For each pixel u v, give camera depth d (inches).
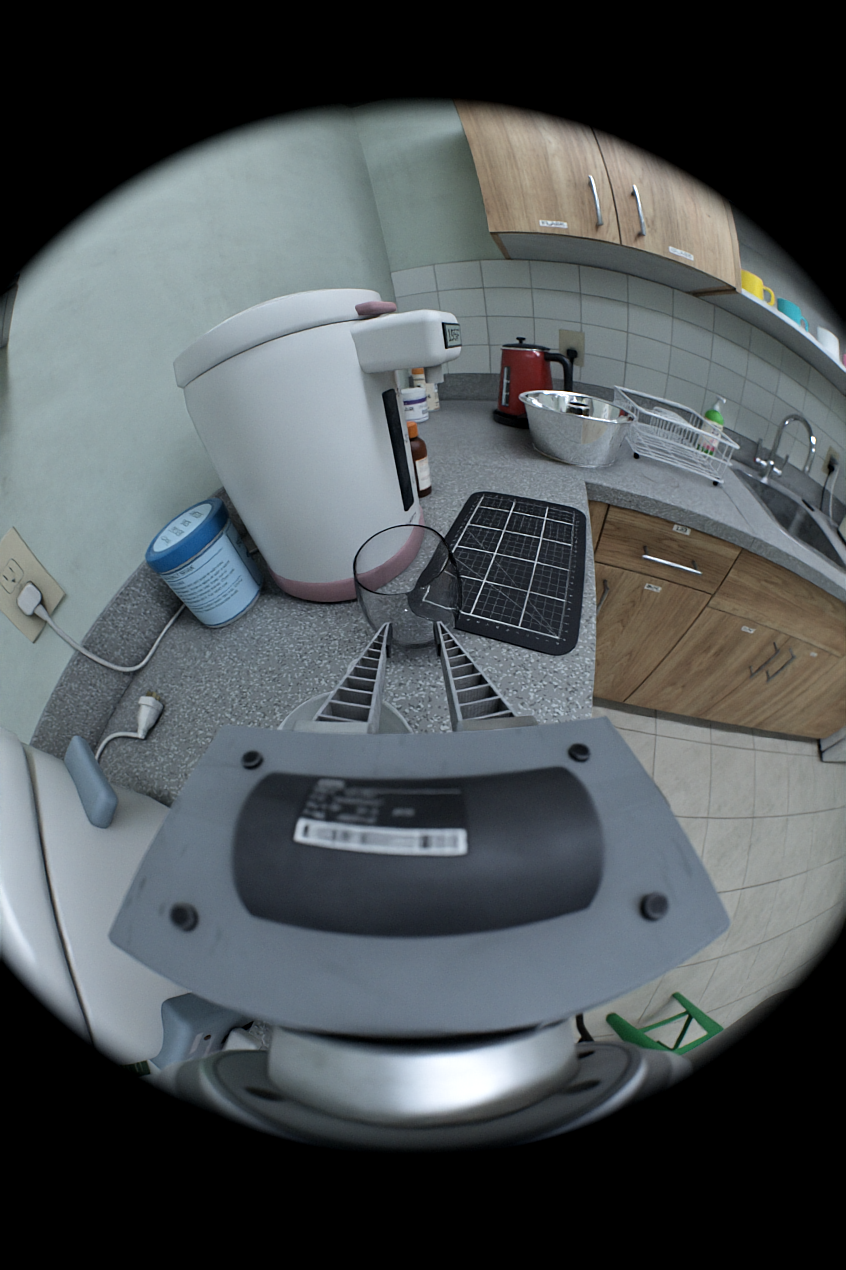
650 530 18.69
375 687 5.05
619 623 27.45
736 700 26.54
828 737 17.64
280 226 7.62
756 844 18.65
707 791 28.73
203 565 11.21
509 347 20.06
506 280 19.10
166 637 14.26
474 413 29.84
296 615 13.51
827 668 13.19
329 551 11.24
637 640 28.01
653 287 11.46
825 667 13.41
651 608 24.12
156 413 10.31
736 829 22.48
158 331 7.37
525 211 6.82
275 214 6.24
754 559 14.45
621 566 22.50
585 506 15.85
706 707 30.60
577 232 7.06
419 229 15.00
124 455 9.64
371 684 5.28
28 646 6.53
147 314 5.98
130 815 4.78
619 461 19.71
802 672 16.64
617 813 2.00
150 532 12.82
